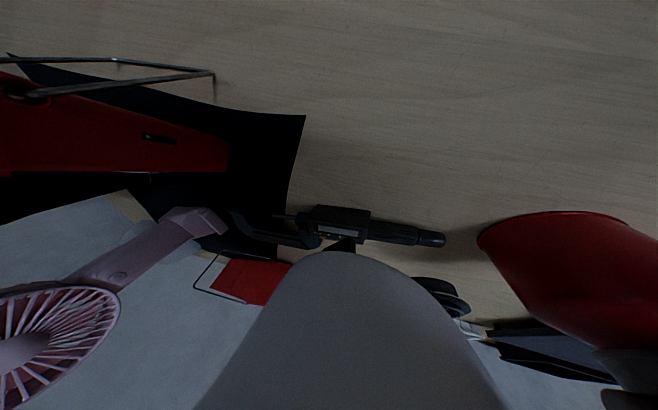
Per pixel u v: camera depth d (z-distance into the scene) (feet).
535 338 0.660
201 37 0.273
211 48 0.281
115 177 0.482
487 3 0.187
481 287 0.612
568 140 0.255
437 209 0.408
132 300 0.968
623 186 0.281
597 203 0.310
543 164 0.286
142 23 0.279
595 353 0.231
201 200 0.643
